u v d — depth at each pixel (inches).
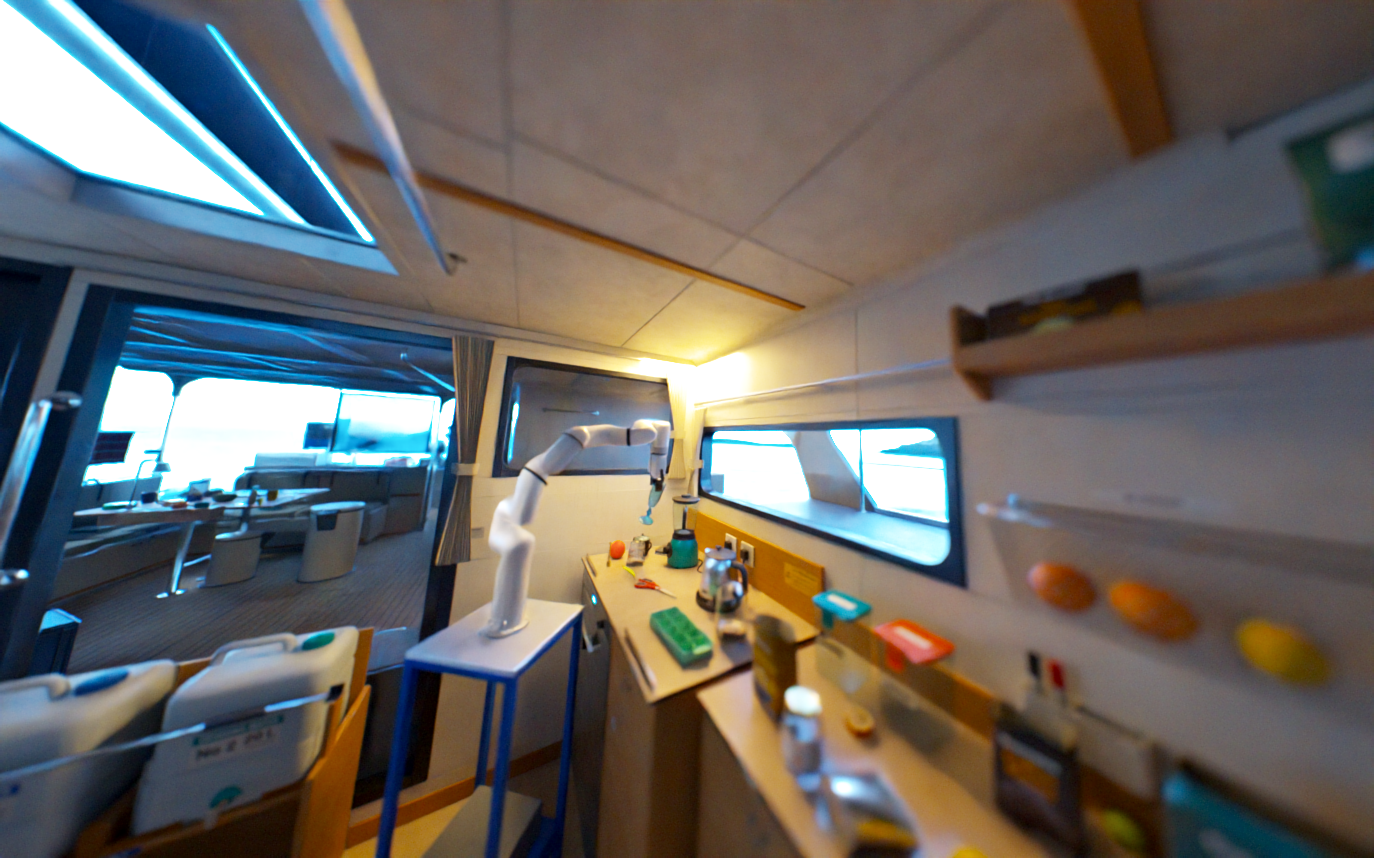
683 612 39.42
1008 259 27.15
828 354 42.69
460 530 50.53
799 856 18.41
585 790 42.86
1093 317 20.38
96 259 36.87
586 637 45.06
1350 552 14.98
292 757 34.41
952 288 30.63
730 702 27.51
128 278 37.84
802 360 46.69
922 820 19.31
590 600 52.21
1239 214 18.27
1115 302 19.68
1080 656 21.60
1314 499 15.78
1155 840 18.19
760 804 21.38
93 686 30.80
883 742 24.33
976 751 23.89
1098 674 20.88
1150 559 19.63
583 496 61.25
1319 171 14.97
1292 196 17.01
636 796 28.88
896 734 25.05
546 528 57.59
